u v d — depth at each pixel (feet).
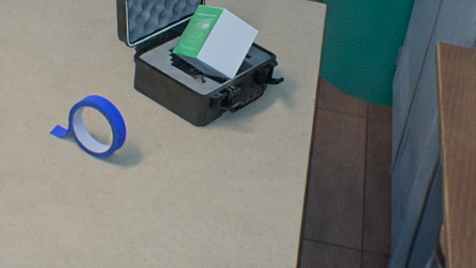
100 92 6.794
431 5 9.738
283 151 6.583
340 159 10.789
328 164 10.696
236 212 6.075
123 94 6.812
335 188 10.413
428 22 9.716
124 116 6.632
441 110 6.994
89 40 7.244
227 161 6.427
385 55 11.369
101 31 7.353
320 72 11.927
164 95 6.705
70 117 6.262
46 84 6.779
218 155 6.460
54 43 7.155
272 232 5.985
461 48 7.648
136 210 5.968
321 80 11.872
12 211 5.818
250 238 5.920
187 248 5.786
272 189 6.281
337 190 10.393
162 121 6.647
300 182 6.369
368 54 11.422
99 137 6.433
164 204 6.041
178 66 7.052
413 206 8.179
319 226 9.939
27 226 5.743
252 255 5.816
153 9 6.910
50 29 7.282
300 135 6.738
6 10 7.390
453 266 5.813
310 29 7.770
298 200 6.236
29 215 5.813
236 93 6.725
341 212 10.142
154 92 6.750
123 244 5.740
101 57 7.105
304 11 7.961
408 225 8.267
